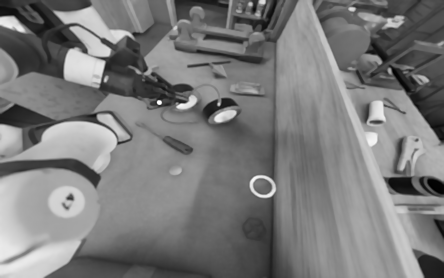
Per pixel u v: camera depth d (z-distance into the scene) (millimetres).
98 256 292
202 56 718
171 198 362
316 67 356
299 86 418
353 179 192
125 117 478
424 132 548
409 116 590
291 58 544
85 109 1260
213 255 311
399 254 132
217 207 362
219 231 336
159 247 309
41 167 110
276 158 436
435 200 403
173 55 696
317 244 218
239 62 723
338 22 562
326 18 604
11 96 895
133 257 297
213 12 3056
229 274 298
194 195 372
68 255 286
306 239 241
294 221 282
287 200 324
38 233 75
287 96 483
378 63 800
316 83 337
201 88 592
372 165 180
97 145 205
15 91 885
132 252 301
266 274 304
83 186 120
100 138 223
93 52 306
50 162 118
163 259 300
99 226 318
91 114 252
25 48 161
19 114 1311
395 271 132
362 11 1592
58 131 201
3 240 65
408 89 565
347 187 197
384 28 1987
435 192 319
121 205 343
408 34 1976
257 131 503
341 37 496
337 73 289
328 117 269
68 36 1797
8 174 100
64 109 1154
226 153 445
